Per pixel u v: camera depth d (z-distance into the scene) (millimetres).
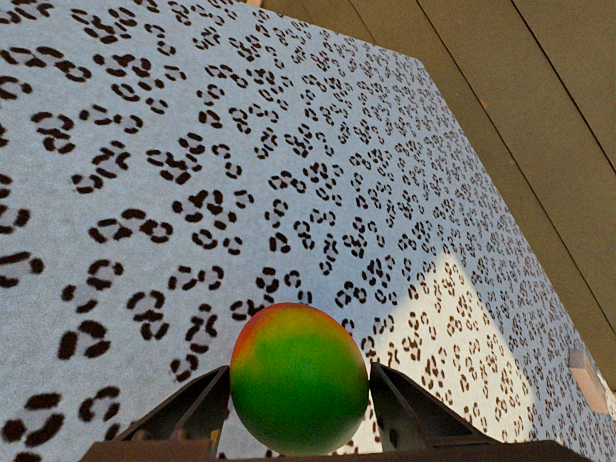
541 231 622
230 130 187
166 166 150
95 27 154
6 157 109
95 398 99
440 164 419
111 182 130
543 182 577
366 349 189
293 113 238
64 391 95
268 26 266
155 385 112
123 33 164
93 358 103
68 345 100
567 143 522
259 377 76
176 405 81
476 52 564
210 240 150
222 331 136
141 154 144
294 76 261
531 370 347
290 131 226
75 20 148
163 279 128
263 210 179
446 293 285
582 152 512
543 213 604
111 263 118
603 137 480
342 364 79
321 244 200
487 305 336
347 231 224
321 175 230
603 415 472
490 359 291
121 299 115
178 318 126
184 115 169
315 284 183
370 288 215
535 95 526
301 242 189
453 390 232
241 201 171
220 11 229
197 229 147
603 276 569
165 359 117
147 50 170
